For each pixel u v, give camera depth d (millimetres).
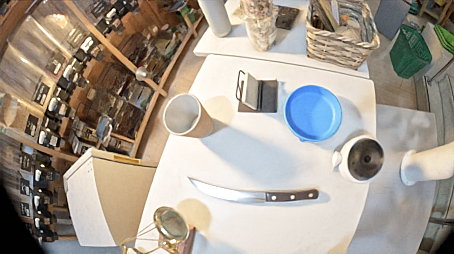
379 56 1225
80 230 204
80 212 262
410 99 902
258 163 334
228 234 250
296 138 344
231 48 537
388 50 1225
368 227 198
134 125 1219
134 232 323
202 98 459
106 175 425
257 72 463
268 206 275
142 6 1432
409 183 204
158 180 351
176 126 353
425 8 1137
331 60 401
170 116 346
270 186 300
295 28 525
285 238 220
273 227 243
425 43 731
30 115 264
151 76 1442
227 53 529
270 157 335
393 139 307
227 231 255
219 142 381
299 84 413
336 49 355
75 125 711
